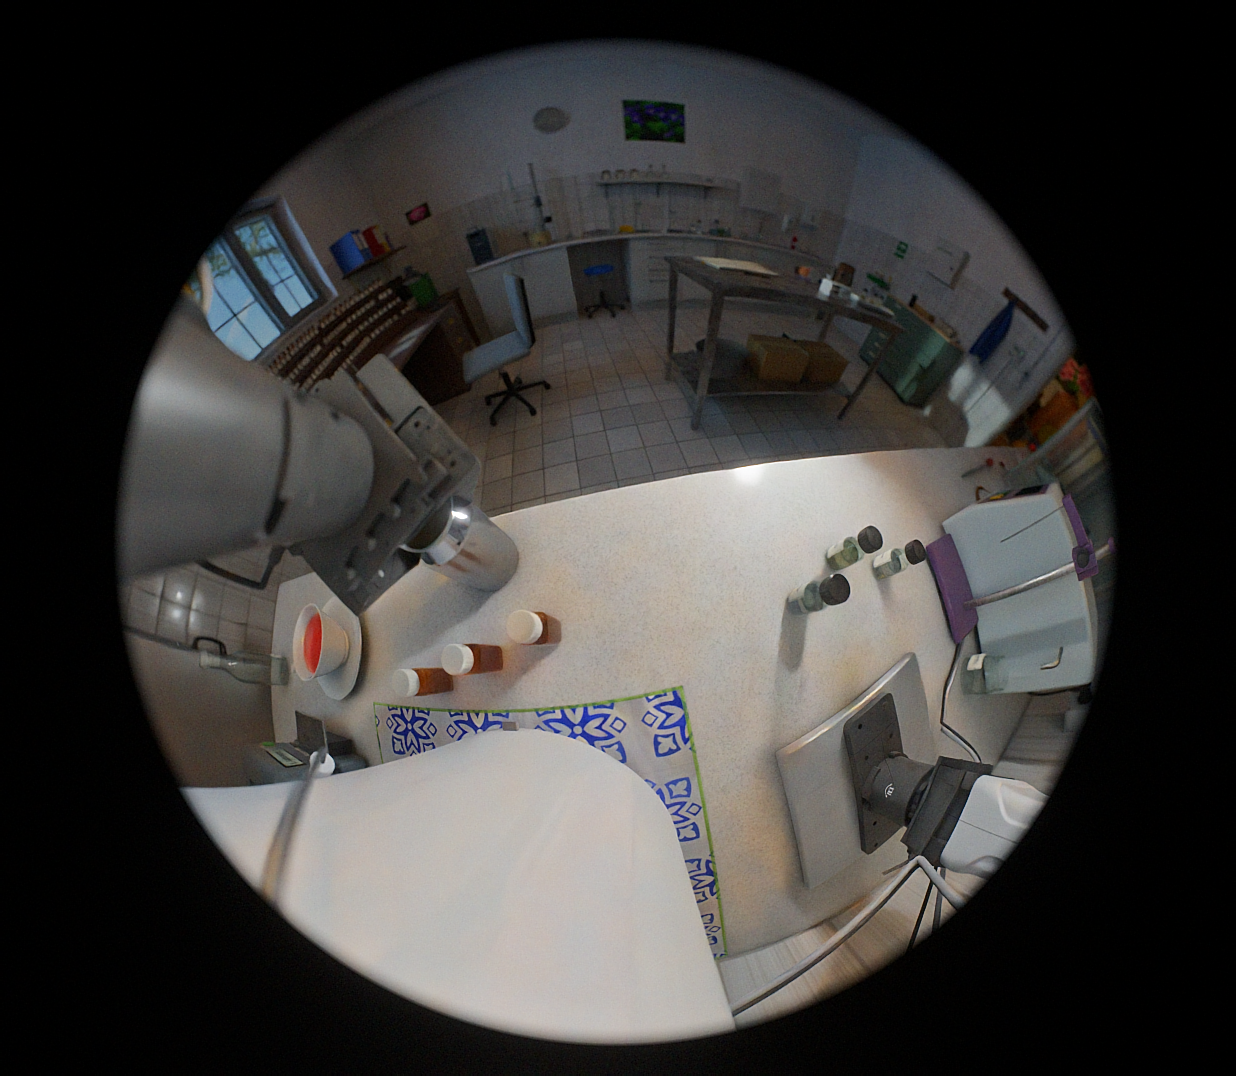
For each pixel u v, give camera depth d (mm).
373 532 91
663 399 1615
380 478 85
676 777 174
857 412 1527
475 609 250
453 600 255
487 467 1507
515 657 229
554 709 207
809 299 678
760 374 1296
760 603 230
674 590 243
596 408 1623
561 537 274
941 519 235
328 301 759
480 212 1161
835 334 2156
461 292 1928
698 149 722
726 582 241
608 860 64
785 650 210
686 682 210
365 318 981
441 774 87
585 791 116
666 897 51
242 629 387
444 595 258
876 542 171
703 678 210
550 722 203
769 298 729
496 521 289
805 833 118
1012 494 106
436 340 1380
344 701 207
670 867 77
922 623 189
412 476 91
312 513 51
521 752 142
